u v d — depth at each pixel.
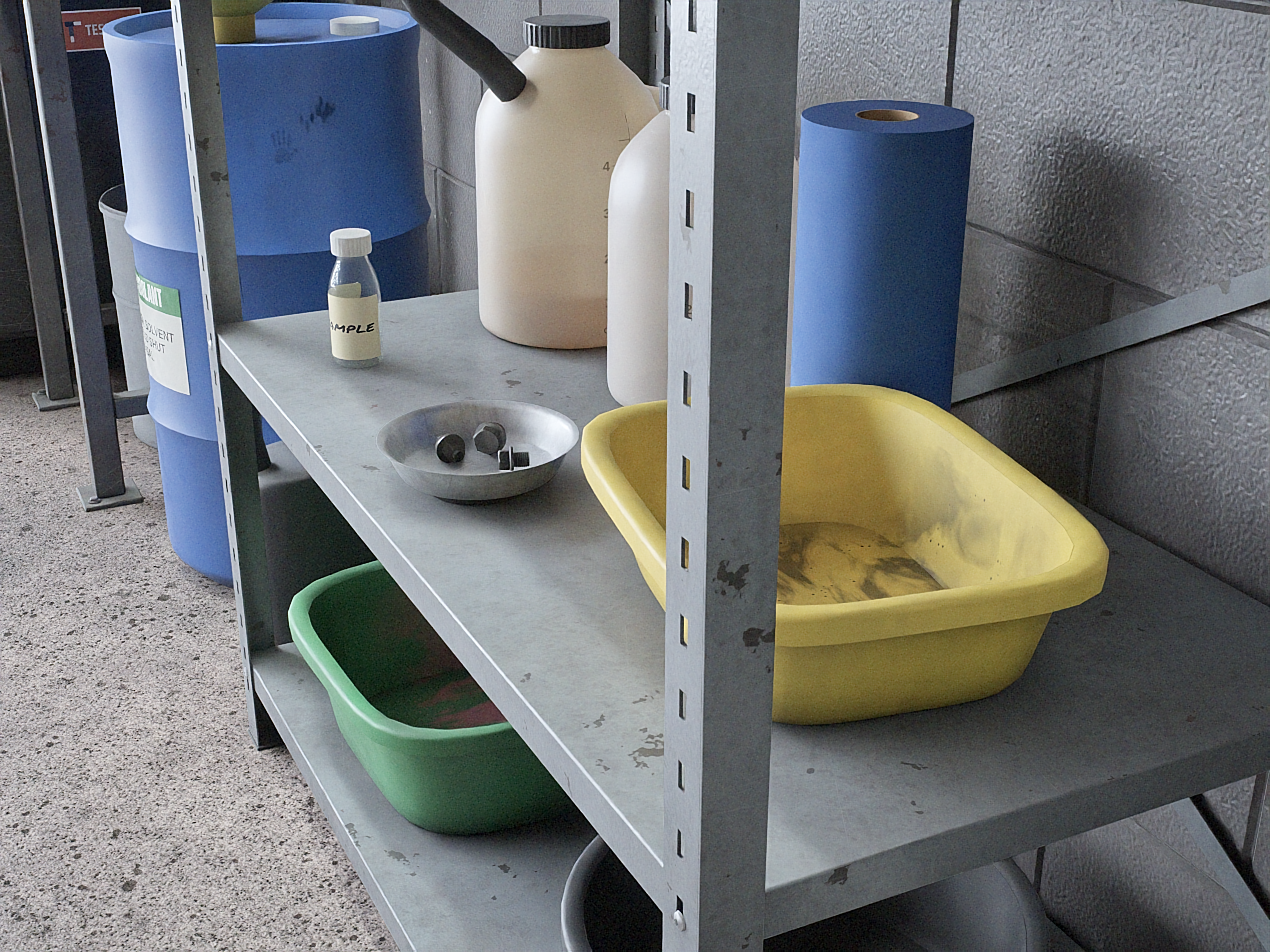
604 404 1.393
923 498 1.112
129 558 2.169
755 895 0.782
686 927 0.786
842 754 0.898
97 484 2.316
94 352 2.247
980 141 1.257
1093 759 0.893
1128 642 1.013
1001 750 0.901
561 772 0.915
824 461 1.162
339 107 1.834
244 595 1.712
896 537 1.134
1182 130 1.069
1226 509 1.093
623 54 1.683
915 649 0.896
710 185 0.635
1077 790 0.867
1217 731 0.919
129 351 2.478
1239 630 1.027
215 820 1.628
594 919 1.213
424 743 1.345
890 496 1.144
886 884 0.825
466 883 1.375
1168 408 1.125
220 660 1.921
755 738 0.746
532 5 1.968
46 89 2.099
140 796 1.666
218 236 1.565
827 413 1.157
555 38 1.455
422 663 1.678
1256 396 1.052
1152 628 1.029
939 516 1.092
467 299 1.669
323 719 1.612
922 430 1.118
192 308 1.908
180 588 2.090
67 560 2.164
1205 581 1.089
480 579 1.092
